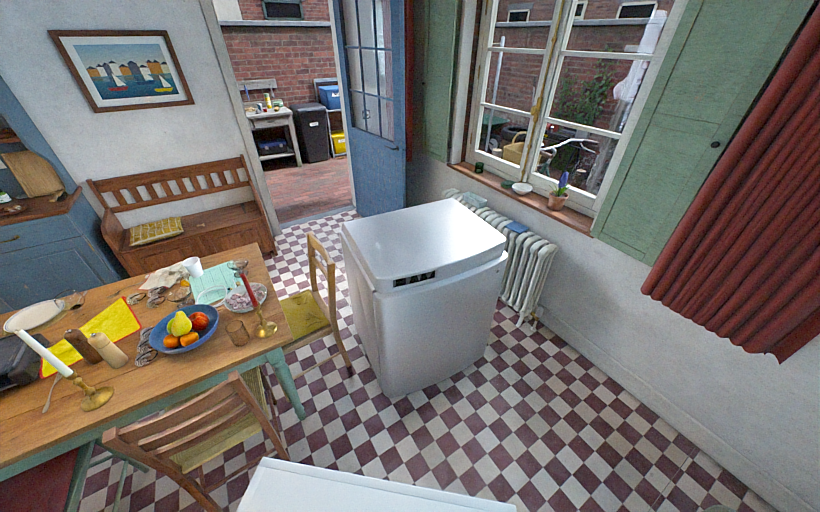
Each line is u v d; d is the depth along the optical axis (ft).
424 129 8.942
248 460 5.188
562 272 6.702
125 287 5.109
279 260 9.730
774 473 4.576
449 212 5.766
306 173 15.726
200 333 4.269
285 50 15.017
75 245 6.938
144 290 5.050
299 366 6.646
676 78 3.960
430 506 2.730
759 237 3.455
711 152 3.859
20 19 5.892
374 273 4.309
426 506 2.730
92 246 7.169
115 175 7.785
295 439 5.455
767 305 3.581
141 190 8.224
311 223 11.611
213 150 8.646
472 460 5.188
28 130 6.326
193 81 7.684
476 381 6.361
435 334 5.192
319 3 26.585
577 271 6.372
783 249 3.308
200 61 7.567
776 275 3.423
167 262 8.308
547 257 6.375
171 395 3.899
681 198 4.269
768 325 3.630
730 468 5.020
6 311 6.866
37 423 3.334
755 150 3.264
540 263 6.367
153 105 7.453
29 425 3.317
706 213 3.778
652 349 5.550
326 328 5.636
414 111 9.555
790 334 3.626
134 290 5.050
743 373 4.515
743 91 3.474
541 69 6.146
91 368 3.879
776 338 3.667
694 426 5.300
